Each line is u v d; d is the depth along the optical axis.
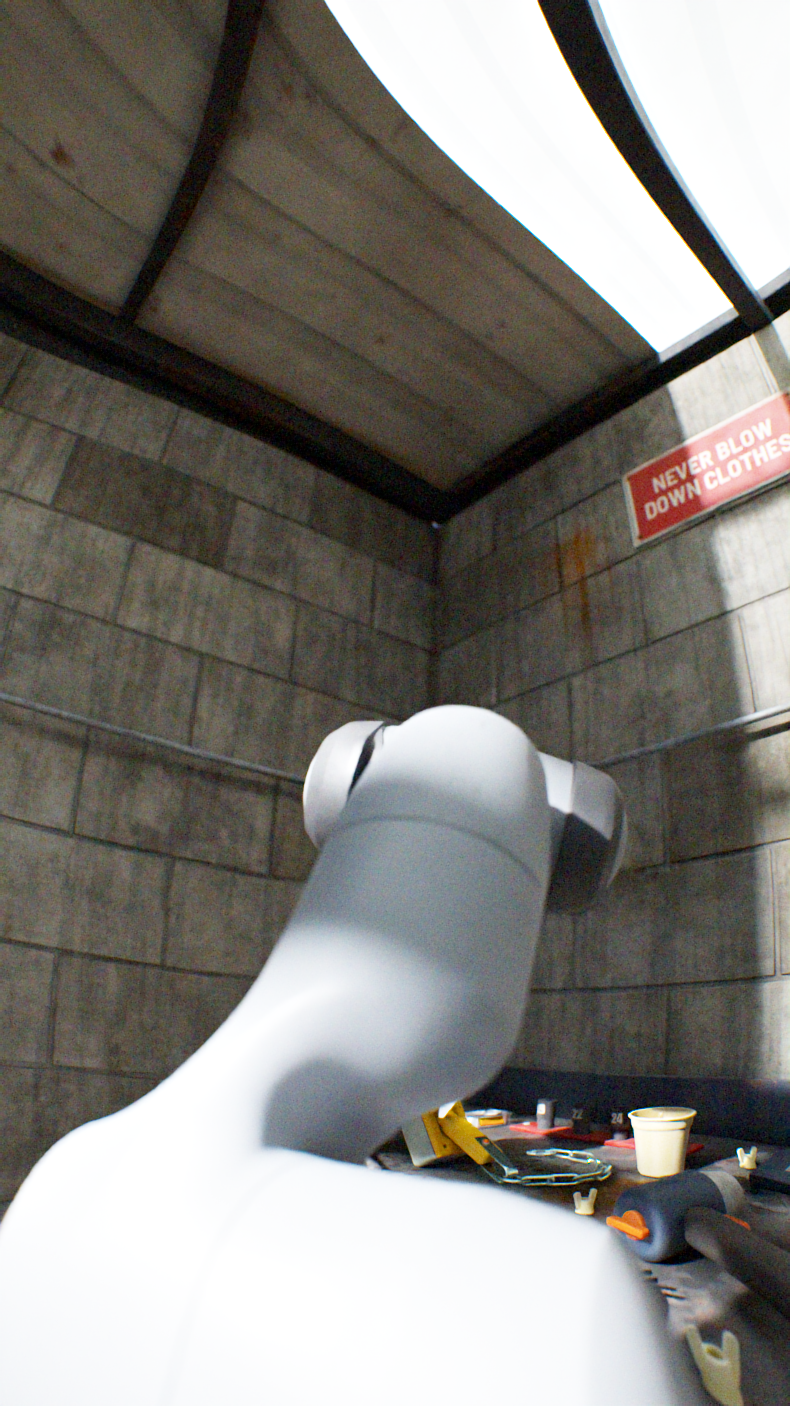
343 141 1.184
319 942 0.256
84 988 1.167
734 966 1.045
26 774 1.214
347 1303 0.144
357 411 1.929
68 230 1.369
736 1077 0.967
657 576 1.417
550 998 1.347
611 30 1.019
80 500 1.424
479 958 0.253
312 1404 0.133
